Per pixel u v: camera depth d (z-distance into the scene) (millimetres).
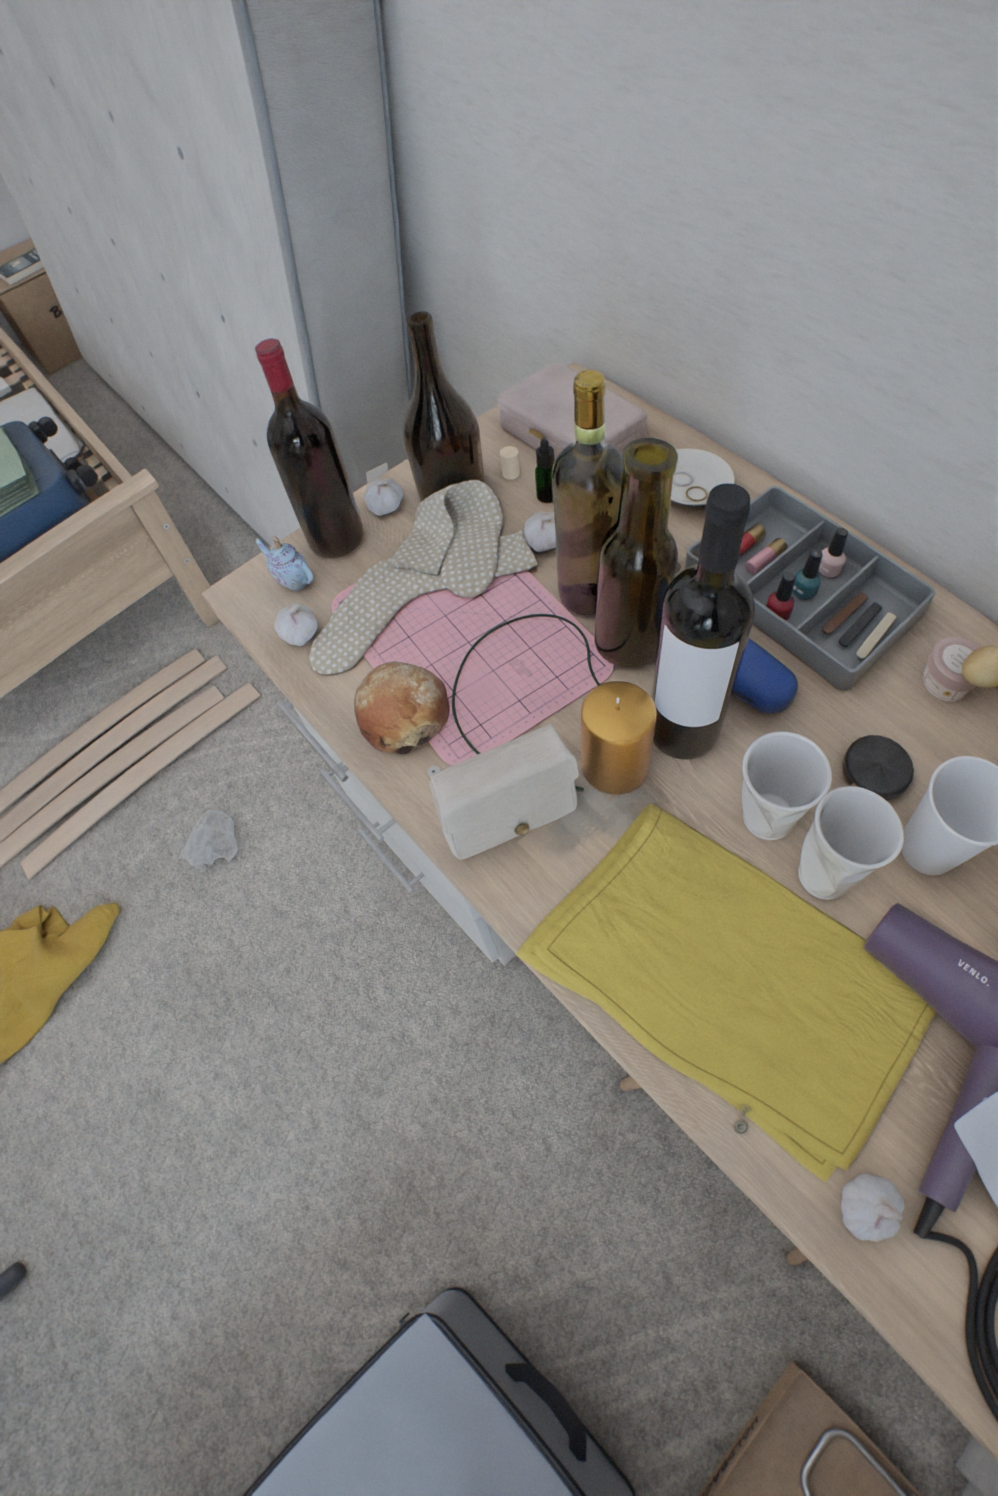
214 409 1718
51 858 1627
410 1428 873
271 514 1816
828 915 704
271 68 892
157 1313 1187
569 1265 1189
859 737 793
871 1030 647
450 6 876
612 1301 1157
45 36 1304
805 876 707
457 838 710
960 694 788
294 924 1525
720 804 770
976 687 810
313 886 1562
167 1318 1183
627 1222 1216
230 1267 1218
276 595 955
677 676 672
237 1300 1192
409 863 1399
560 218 983
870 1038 644
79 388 2569
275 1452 1083
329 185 1043
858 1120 611
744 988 677
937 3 543
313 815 1641
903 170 627
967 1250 550
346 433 1389
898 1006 654
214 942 1518
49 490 1497
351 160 1037
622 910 722
